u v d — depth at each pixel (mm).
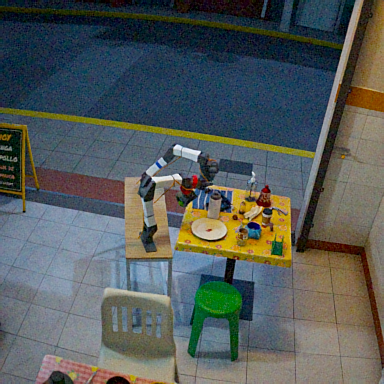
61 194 4007
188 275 3584
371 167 3790
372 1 2968
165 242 2867
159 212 3102
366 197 3949
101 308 2211
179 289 3435
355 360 3237
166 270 3568
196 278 3579
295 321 3442
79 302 3046
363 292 3876
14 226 3468
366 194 3932
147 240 2782
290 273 3882
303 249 4128
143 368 2297
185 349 2983
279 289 3693
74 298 3061
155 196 3242
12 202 3712
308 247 4217
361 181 3859
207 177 3147
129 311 2277
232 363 2984
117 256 3550
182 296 3384
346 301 3742
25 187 3943
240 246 2854
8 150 3425
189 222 2933
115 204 4094
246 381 2888
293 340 3280
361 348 3346
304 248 4123
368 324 3572
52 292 3036
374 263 3867
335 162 3751
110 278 3333
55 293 3038
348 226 4108
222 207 3103
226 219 3047
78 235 3622
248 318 3351
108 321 2256
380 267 3701
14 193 3565
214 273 3674
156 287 3390
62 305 2970
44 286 3055
